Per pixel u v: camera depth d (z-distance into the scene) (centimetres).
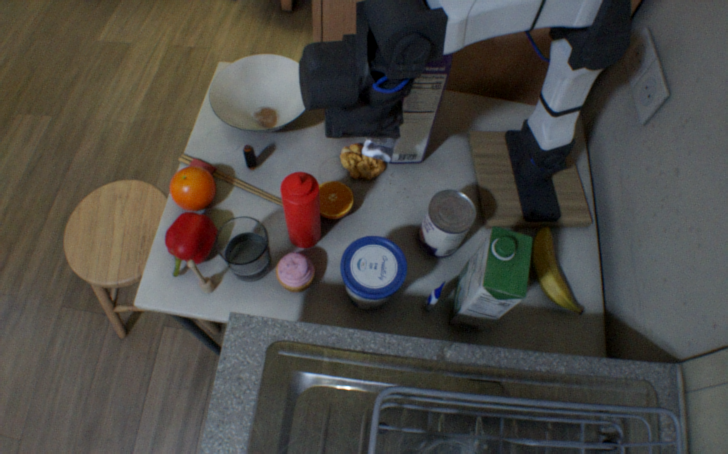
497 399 42.6
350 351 55.5
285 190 65.9
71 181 164.0
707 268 56.0
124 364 138.2
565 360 57.0
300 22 206.6
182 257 70.7
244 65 86.5
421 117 75.5
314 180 66.9
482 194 84.7
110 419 130.8
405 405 51.4
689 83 63.1
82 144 171.3
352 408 53.4
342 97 48.4
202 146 86.8
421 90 69.5
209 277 76.0
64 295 145.7
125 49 193.9
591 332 76.5
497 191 85.2
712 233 55.8
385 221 82.7
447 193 73.6
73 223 109.1
